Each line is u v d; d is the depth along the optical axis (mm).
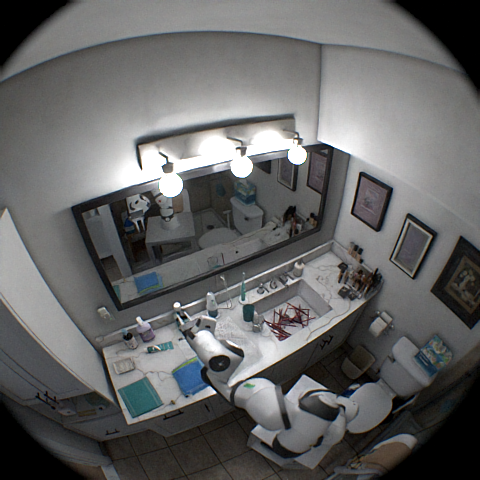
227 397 672
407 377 1273
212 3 372
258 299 1684
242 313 1598
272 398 557
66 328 1019
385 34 436
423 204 1166
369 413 1303
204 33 760
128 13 346
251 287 1733
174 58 777
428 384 1103
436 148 730
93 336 1297
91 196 917
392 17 272
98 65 655
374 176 1440
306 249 1866
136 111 833
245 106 1037
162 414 1060
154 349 1356
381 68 789
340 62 963
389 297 1586
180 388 1166
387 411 1275
